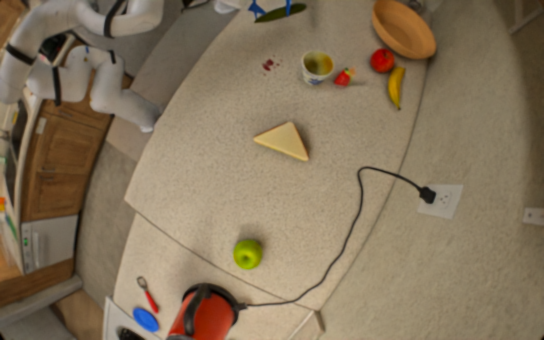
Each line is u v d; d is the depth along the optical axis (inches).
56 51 20.87
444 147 13.88
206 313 14.95
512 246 4.03
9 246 17.90
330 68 18.30
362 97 20.89
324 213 20.12
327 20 21.60
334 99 20.86
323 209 20.15
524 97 4.64
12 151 20.66
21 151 20.71
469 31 11.38
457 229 9.01
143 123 23.49
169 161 20.46
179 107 20.83
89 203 55.65
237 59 21.18
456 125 12.85
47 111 26.56
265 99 20.85
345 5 21.86
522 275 2.49
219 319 15.21
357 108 20.81
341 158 20.46
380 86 21.00
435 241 10.59
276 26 21.49
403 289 10.88
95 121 47.10
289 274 19.72
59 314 49.99
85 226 55.04
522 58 4.08
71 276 48.79
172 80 26.51
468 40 11.75
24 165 22.56
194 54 26.77
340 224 20.05
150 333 18.80
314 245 19.92
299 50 21.25
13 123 20.71
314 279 19.67
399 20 20.64
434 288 8.25
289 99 20.85
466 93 12.01
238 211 20.15
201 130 20.66
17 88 4.52
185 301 16.72
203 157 20.48
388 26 21.18
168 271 19.68
